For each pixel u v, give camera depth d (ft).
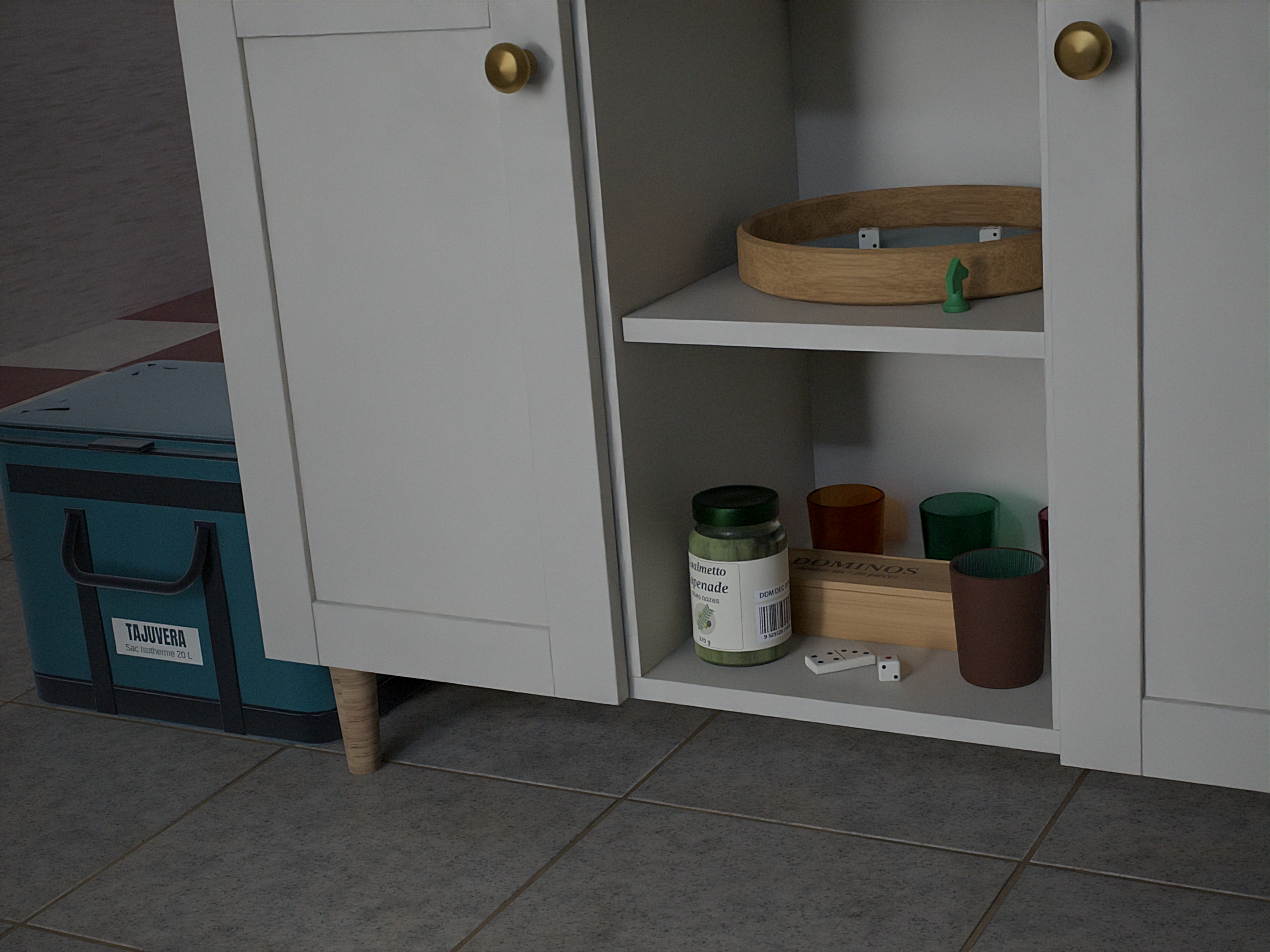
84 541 6.118
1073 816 5.167
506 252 4.845
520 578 5.106
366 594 5.353
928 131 5.502
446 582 5.218
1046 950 4.564
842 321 4.618
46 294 11.759
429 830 5.381
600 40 4.677
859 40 5.518
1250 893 4.731
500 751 5.826
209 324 11.914
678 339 4.790
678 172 5.066
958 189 5.440
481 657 5.208
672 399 5.121
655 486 5.071
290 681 5.908
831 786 5.441
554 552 5.006
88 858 5.382
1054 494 4.425
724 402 5.389
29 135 11.559
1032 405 5.592
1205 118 4.006
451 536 5.168
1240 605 4.261
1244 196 4.015
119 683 6.239
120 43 12.155
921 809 5.271
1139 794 5.254
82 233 11.982
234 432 5.372
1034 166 5.395
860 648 5.071
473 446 5.054
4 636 7.079
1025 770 5.440
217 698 6.064
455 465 5.097
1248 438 4.151
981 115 5.422
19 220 11.535
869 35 5.500
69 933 5.005
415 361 5.061
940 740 5.662
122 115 12.211
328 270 5.103
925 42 5.434
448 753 5.841
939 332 4.482
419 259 4.966
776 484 5.724
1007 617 4.757
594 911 4.895
